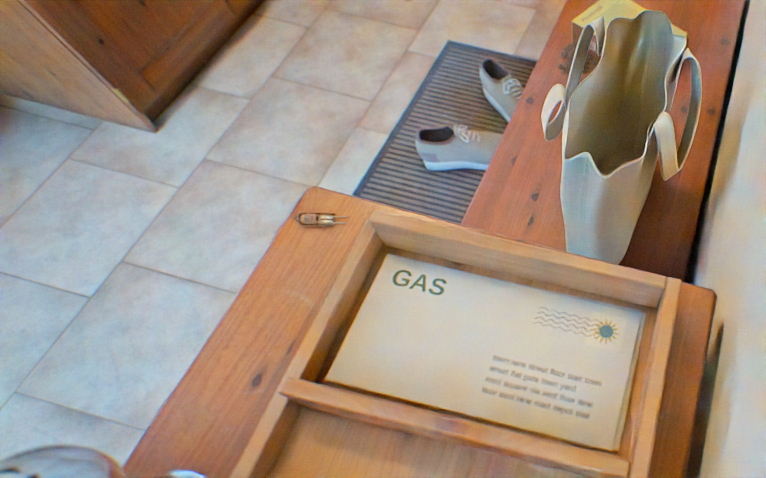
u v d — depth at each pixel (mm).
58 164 1424
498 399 397
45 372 1172
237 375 406
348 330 421
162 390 1171
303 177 1458
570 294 449
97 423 1130
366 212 482
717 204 817
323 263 455
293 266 452
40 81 1397
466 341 417
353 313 428
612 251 760
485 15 1817
